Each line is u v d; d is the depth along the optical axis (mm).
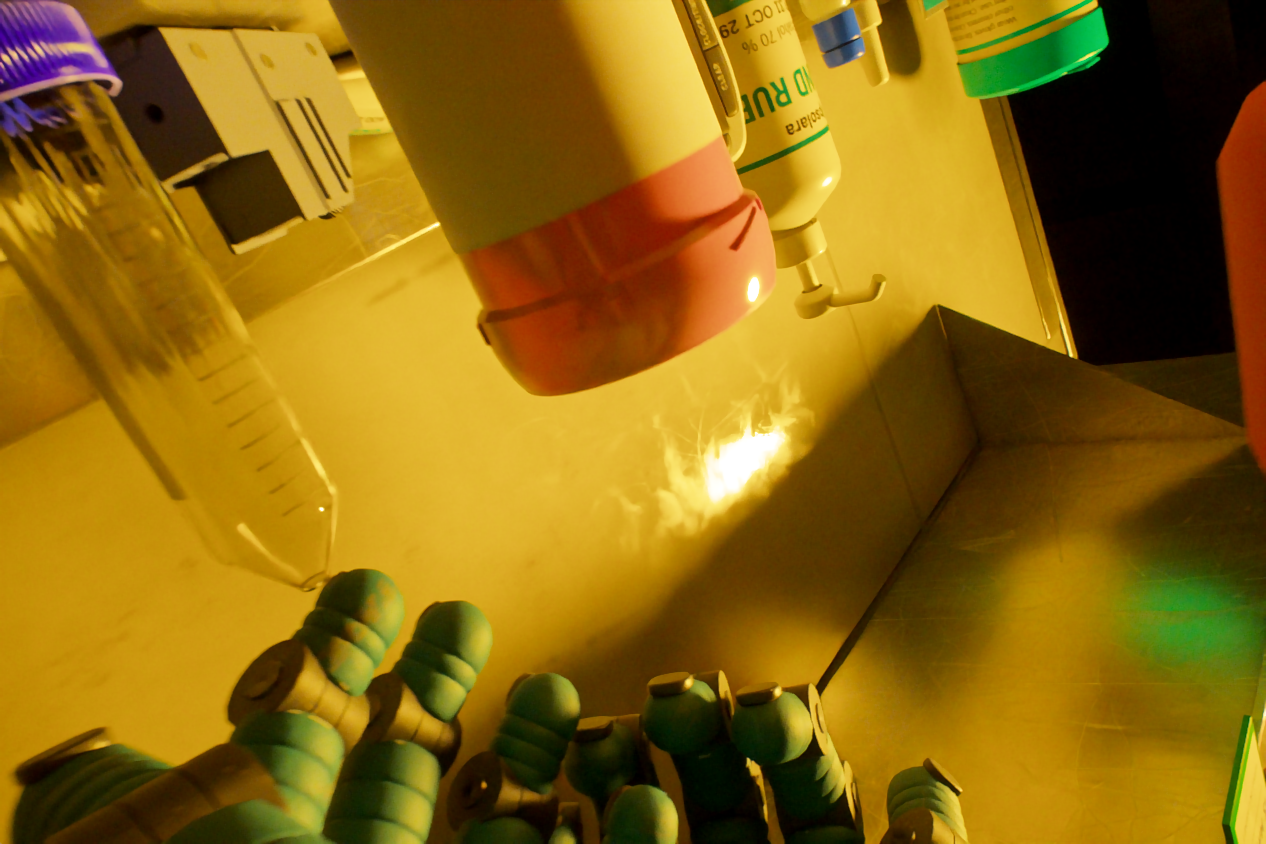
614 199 112
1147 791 425
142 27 180
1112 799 428
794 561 576
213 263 316
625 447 476
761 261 124
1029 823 435
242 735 116
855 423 639
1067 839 420
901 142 716
